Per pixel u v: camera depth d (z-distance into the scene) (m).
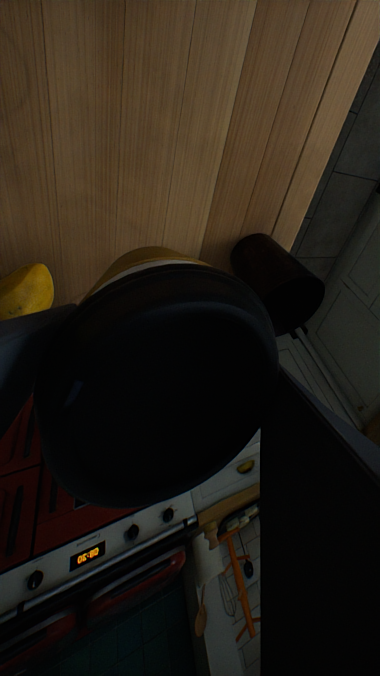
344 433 0.064
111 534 1.061
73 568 0.968
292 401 0.080
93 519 1.068
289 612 0.056
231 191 0.292
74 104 0.196
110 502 0.064
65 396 0.055
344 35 0.250
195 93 0.224
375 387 1.729
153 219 0.272
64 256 0.255
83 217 0.243
